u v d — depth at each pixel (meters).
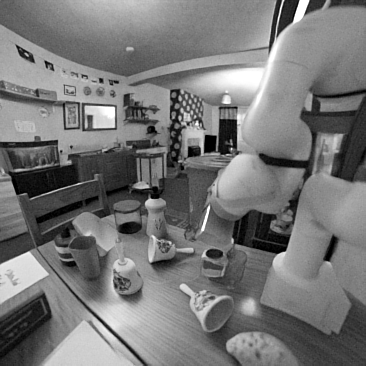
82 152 2.755
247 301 0.325
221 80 3.540
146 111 3.904
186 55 2.310
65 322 0.264
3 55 1.722
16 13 1.549
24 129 1.911
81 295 0.321
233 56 2.131
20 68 1.812
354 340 0.251
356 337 0.255
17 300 0.303
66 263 0.397
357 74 0.170
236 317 0.288
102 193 0.786
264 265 0.435
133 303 0.321
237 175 0.245
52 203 0.591
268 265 0.433
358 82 0.174
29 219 0.496
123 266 0.346
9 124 1.792
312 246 0.257
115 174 3.029
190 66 2.510
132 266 0.356
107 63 2.420
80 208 2.538
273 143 0.225
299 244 0.276
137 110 3.484
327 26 0.171
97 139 3.011
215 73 3.101
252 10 1.349
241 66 2.227
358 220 0.153
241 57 2.080
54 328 0.255
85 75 2.446
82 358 0.216
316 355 0.229
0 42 1.709
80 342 0.232
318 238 0.249
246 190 0.243
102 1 1.306
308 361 0.222
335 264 0.514
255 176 0.236
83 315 0.278
